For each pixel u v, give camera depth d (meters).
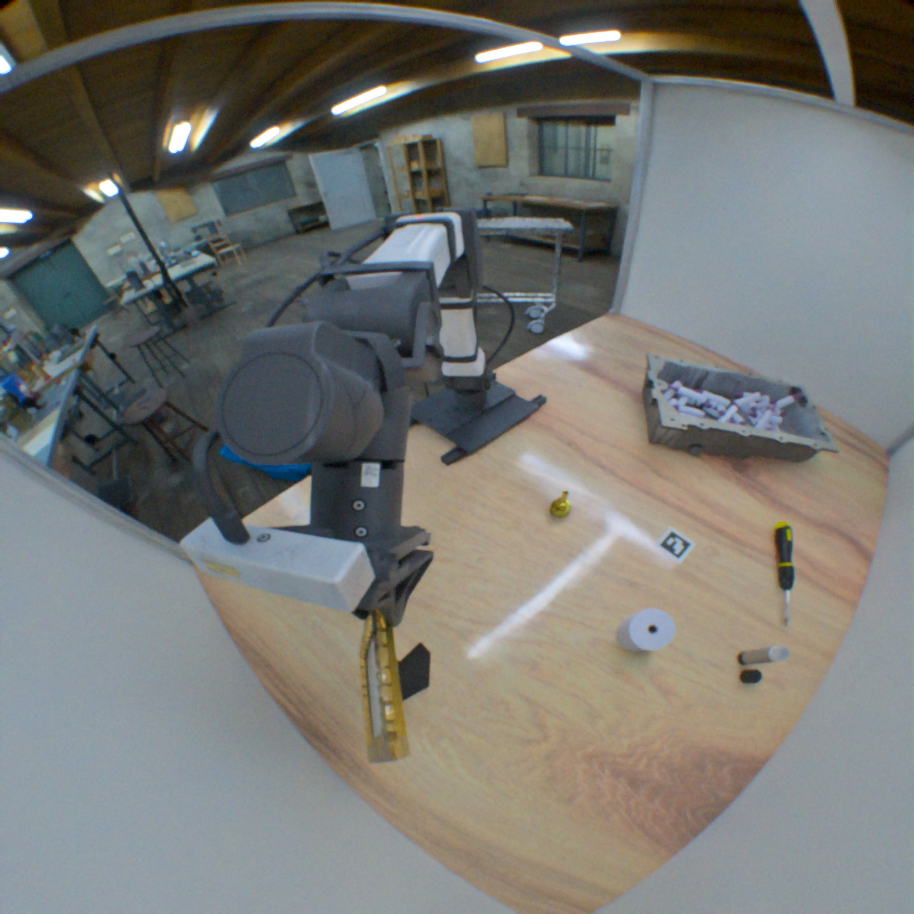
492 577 0.533
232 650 0.458
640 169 0.574
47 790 0.069
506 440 0.703
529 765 0.353
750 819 0.207
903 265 0.319
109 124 1.005
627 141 2.291
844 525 0.503
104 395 1.989
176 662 0.320
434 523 0.601
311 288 3.664
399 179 5.048
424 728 0.397
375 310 0.183
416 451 0.704
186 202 4.676
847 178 0.276
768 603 0.446
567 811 0.302
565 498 0.542
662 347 0.884
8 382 1.711
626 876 0.215
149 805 0.122
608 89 1.804
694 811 0.267
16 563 0.194
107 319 5.166
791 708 0.333
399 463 0.212
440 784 0.343
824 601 0.425
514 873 0.242
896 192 0.217
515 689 0.425
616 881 0.211
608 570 0.521
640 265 0.832
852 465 0.585
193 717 0.261
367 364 0.166
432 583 0.535
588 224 3.585
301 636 0.490
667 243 0.720
